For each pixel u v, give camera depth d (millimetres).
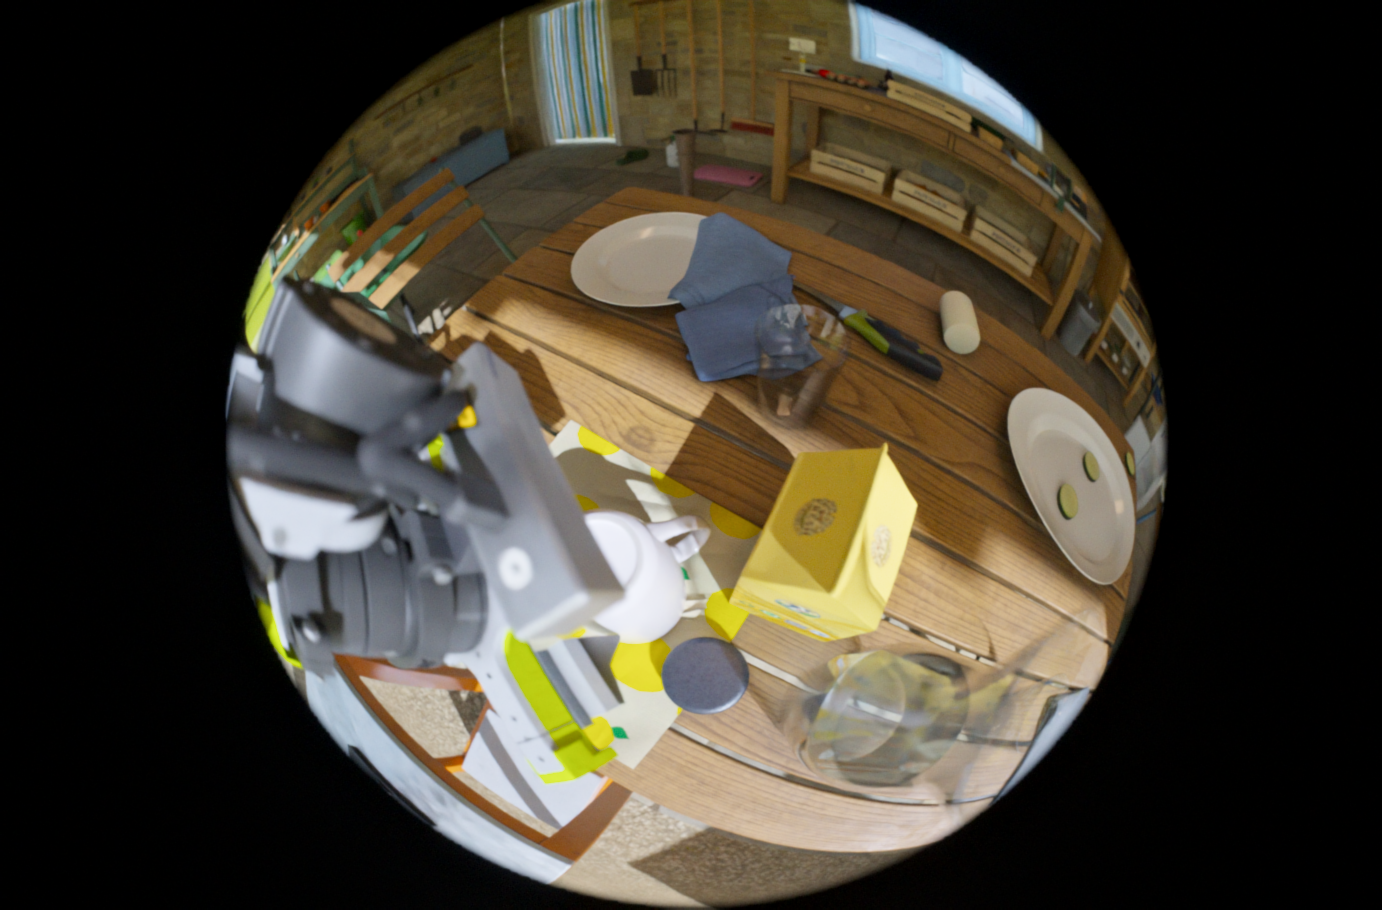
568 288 486
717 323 408
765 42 1358
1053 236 1252
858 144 1795
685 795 210
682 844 584
